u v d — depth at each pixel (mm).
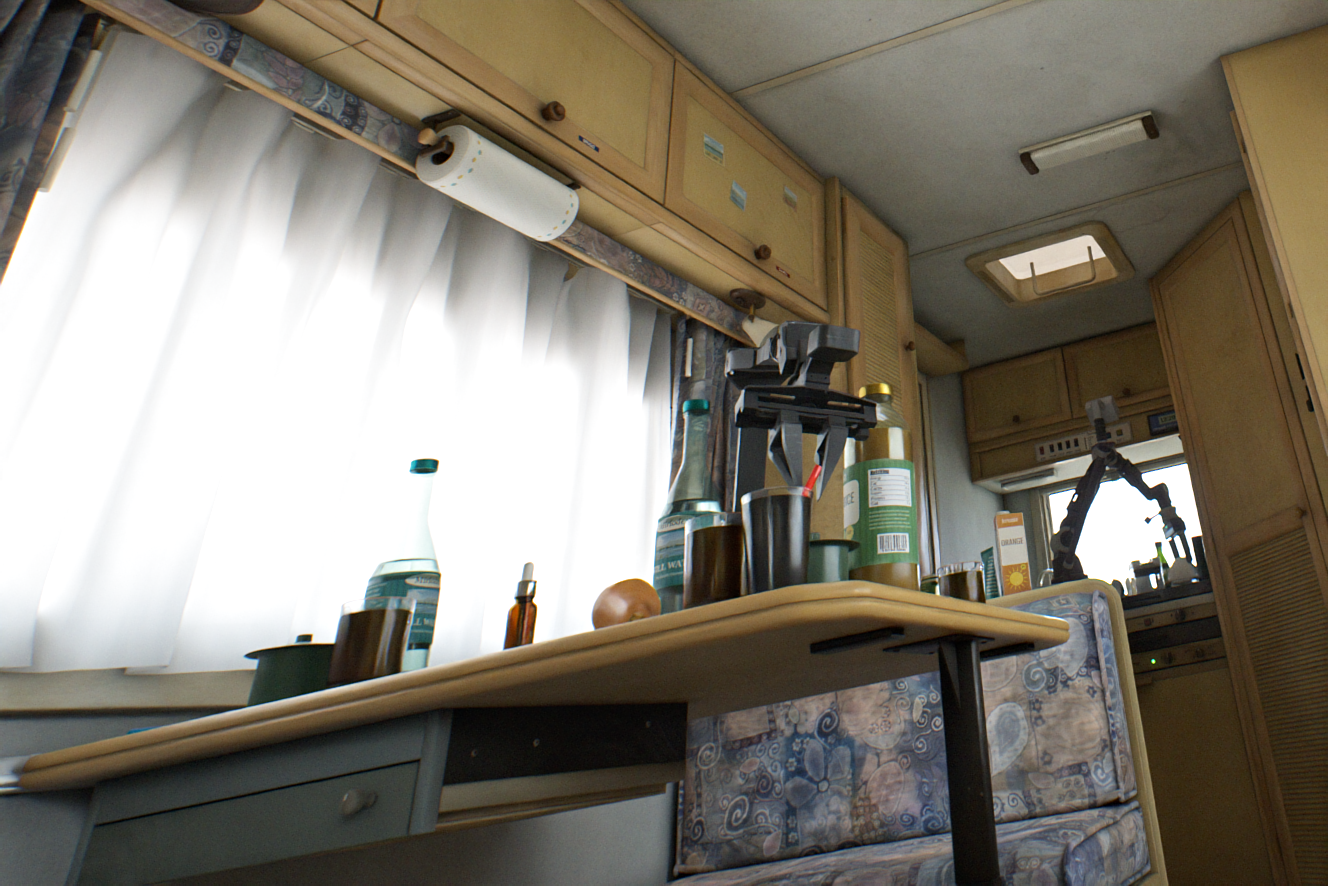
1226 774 2866
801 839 1741
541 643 891
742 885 1494
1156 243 3262
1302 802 2547
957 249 3075
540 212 1583
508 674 884
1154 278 3479
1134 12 2198
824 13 2045
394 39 1360
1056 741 1695
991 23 2155
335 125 1369
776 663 1059
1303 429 2673
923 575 2372
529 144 1581
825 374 1068
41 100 1074
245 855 935
